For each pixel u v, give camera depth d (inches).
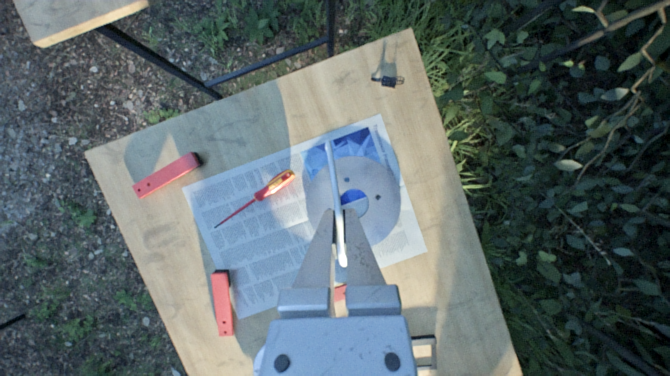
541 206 24.52
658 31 19.07
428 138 18.93
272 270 19.74
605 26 21.85
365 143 18.88
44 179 48.19
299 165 18.96
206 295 19.87
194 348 20.30
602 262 35.40
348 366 3.59
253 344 20.34
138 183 18.53
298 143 18.81
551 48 33.51
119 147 18.64
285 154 18.87
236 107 18.49
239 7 45.18
